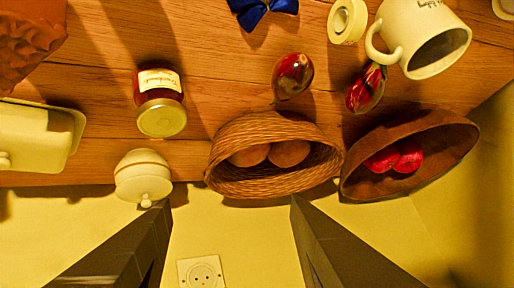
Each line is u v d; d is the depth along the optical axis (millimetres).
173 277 598
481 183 783
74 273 68
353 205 862
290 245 725
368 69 513
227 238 681
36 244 549
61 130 429
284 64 434
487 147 770
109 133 514
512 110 724
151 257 85
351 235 79
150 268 86
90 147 530
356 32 392
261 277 659
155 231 88
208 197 719
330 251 73
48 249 551
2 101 407
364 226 835
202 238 661
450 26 367
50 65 389
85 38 372
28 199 584
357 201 876
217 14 388
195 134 570
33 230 559
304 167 687
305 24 432
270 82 508
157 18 373
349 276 66
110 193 645
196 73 456
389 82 583
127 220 627
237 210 727
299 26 432
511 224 727
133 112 489
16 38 286
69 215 594
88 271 69
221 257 653
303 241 91
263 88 516
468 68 607
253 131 518
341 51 490
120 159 576
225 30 409
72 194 617
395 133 596
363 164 794
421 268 824
